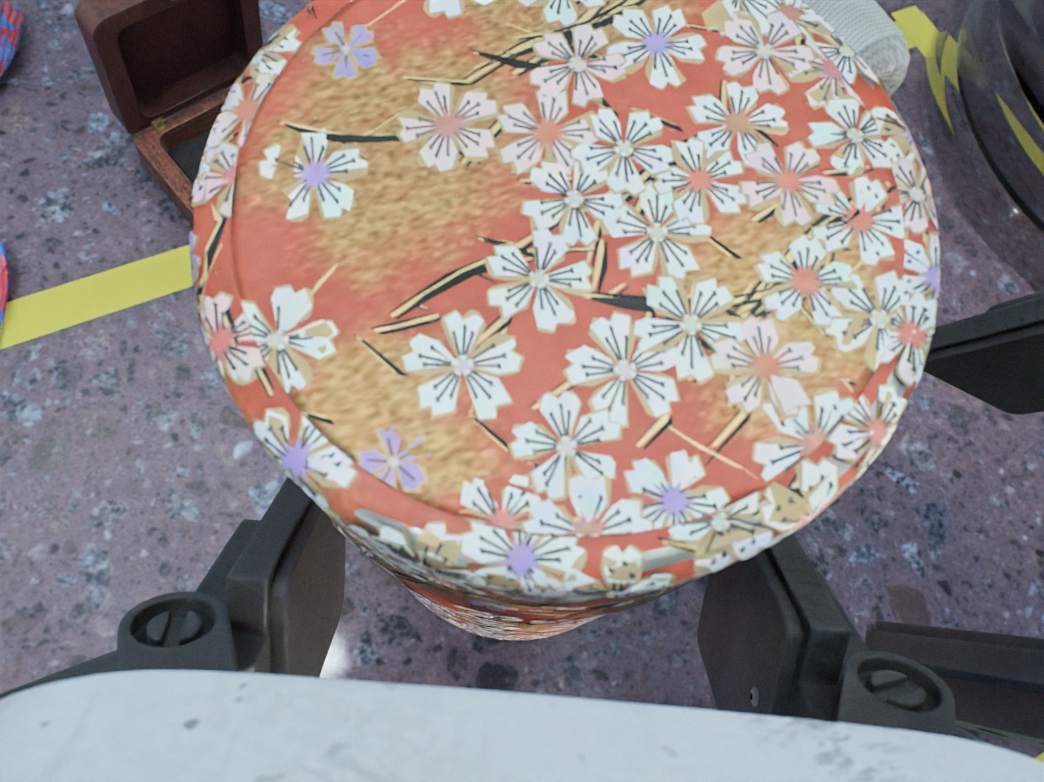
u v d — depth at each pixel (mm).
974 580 315
